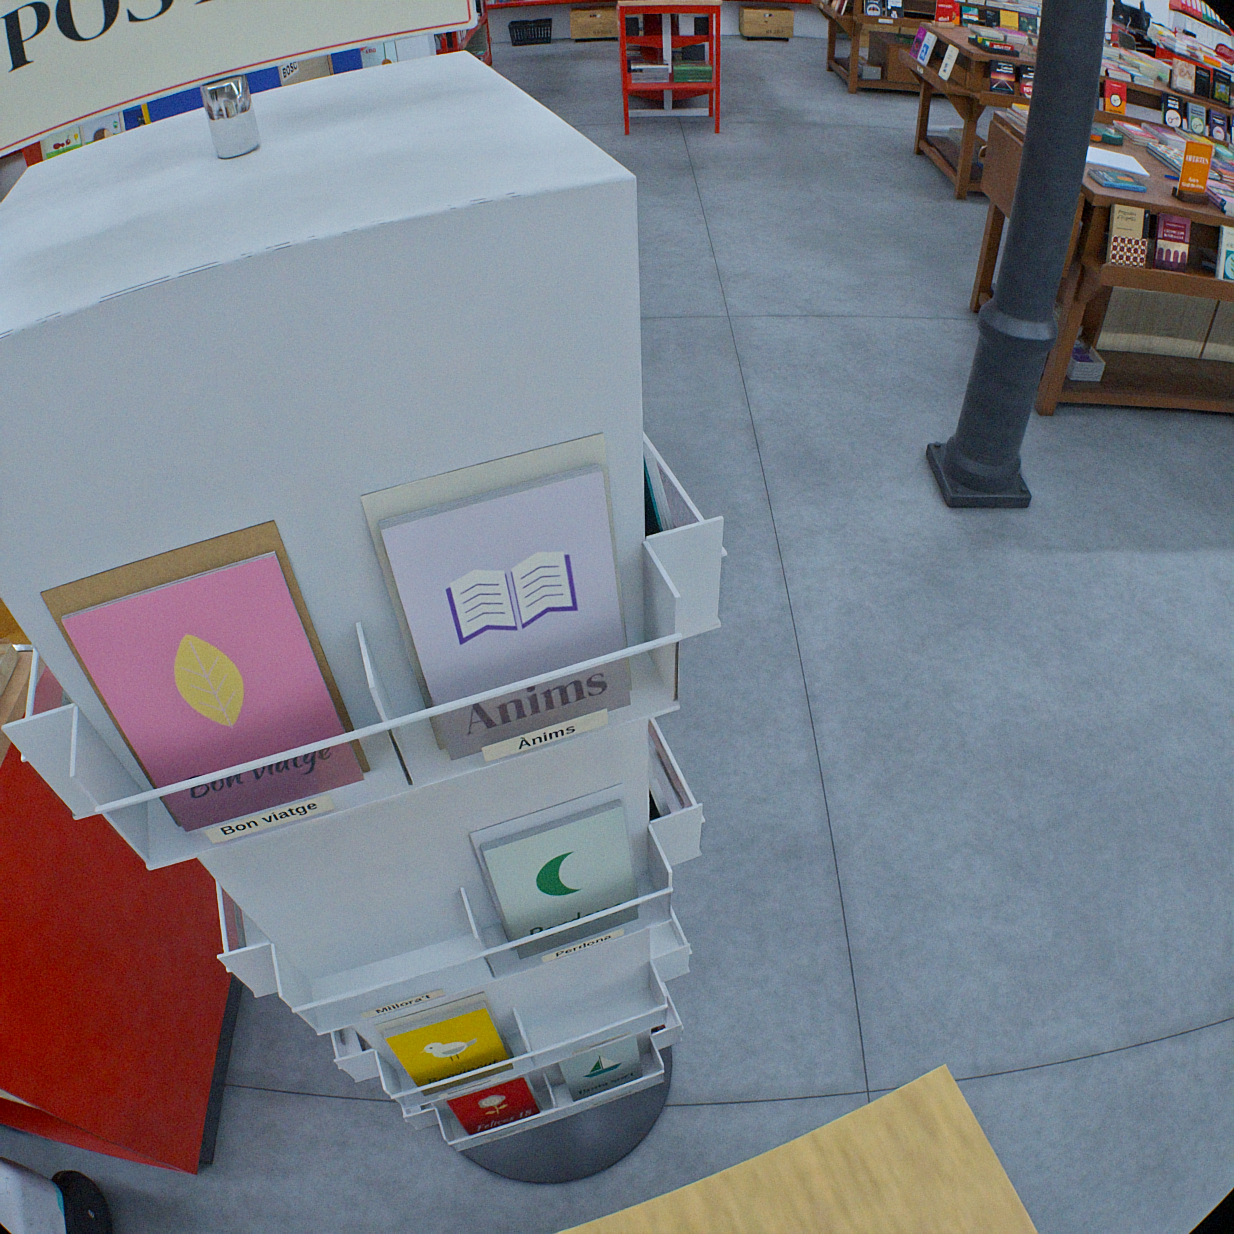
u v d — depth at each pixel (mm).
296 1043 1582
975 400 2415
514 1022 902
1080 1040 1493
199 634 383
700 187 4510
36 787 1056
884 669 2179
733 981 1655
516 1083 1037
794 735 2056
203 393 318
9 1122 1317
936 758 1987
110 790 407
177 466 335
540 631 444
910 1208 761
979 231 4101
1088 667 2145
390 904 632
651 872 724
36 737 401
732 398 3036
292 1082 1525
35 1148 1366
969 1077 1475
